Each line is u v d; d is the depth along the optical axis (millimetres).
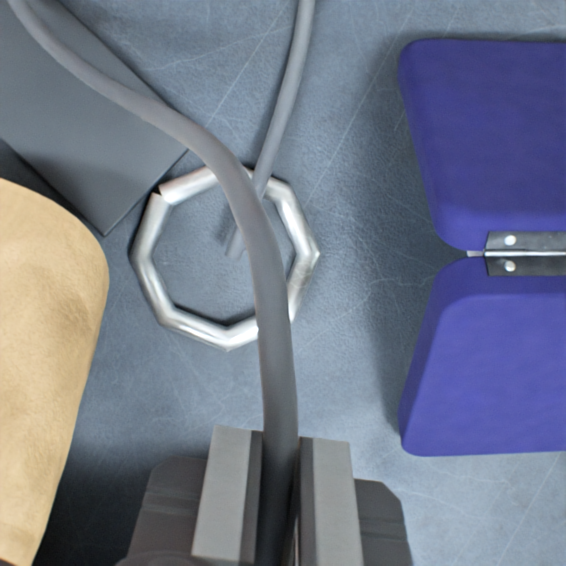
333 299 303
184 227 298
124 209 292
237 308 301
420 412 278
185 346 301
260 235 146
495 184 245
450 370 261
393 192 302
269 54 296
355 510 120
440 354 255
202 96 296
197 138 179
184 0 293
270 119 298
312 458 132
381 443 307
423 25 299
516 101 270
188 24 294
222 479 123
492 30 300
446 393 270
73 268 257
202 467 134
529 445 298
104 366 300
